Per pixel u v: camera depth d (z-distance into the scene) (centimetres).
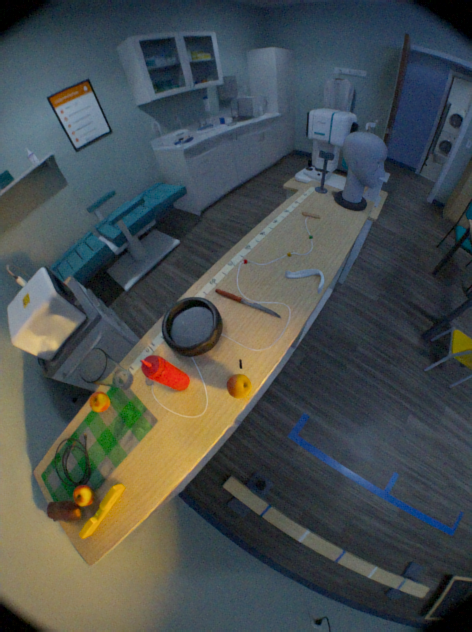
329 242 70.7
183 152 169.2
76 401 103.2
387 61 105.1
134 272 203.1
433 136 195.2
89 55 72.0
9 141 76.9
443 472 80.2
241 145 217.4
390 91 137.9
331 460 105.7
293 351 133.8
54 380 102.5
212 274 69.9
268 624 29.2
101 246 151.0
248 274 67.8
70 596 15.0
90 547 30.3
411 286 155.8
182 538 64.9
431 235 184.8
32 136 89.7
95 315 85.0
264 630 25.9
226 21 108.1
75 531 32.6
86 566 26.6
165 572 41.0
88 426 49.2
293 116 257.3
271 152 267.7
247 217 229.0
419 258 170.0
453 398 103.0
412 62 114.7
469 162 129.3
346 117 73.9
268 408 129.0
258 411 129.0
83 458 44.4
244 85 202.2
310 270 62.4
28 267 150.4
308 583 62.2
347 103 187.4
